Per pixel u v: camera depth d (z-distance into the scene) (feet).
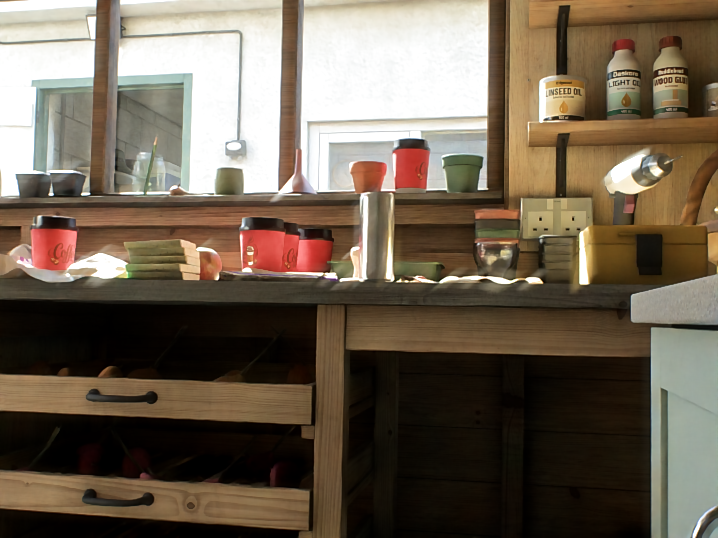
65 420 5.926
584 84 5.475
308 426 4.168
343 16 12.483
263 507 4.156
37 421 5.585
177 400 4.282
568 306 3.849
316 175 12.557
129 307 6.310
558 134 5.382
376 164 5.922
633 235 3.951
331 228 6.367
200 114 12.856
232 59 12.803
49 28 13.479
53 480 4.396
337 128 12.534
